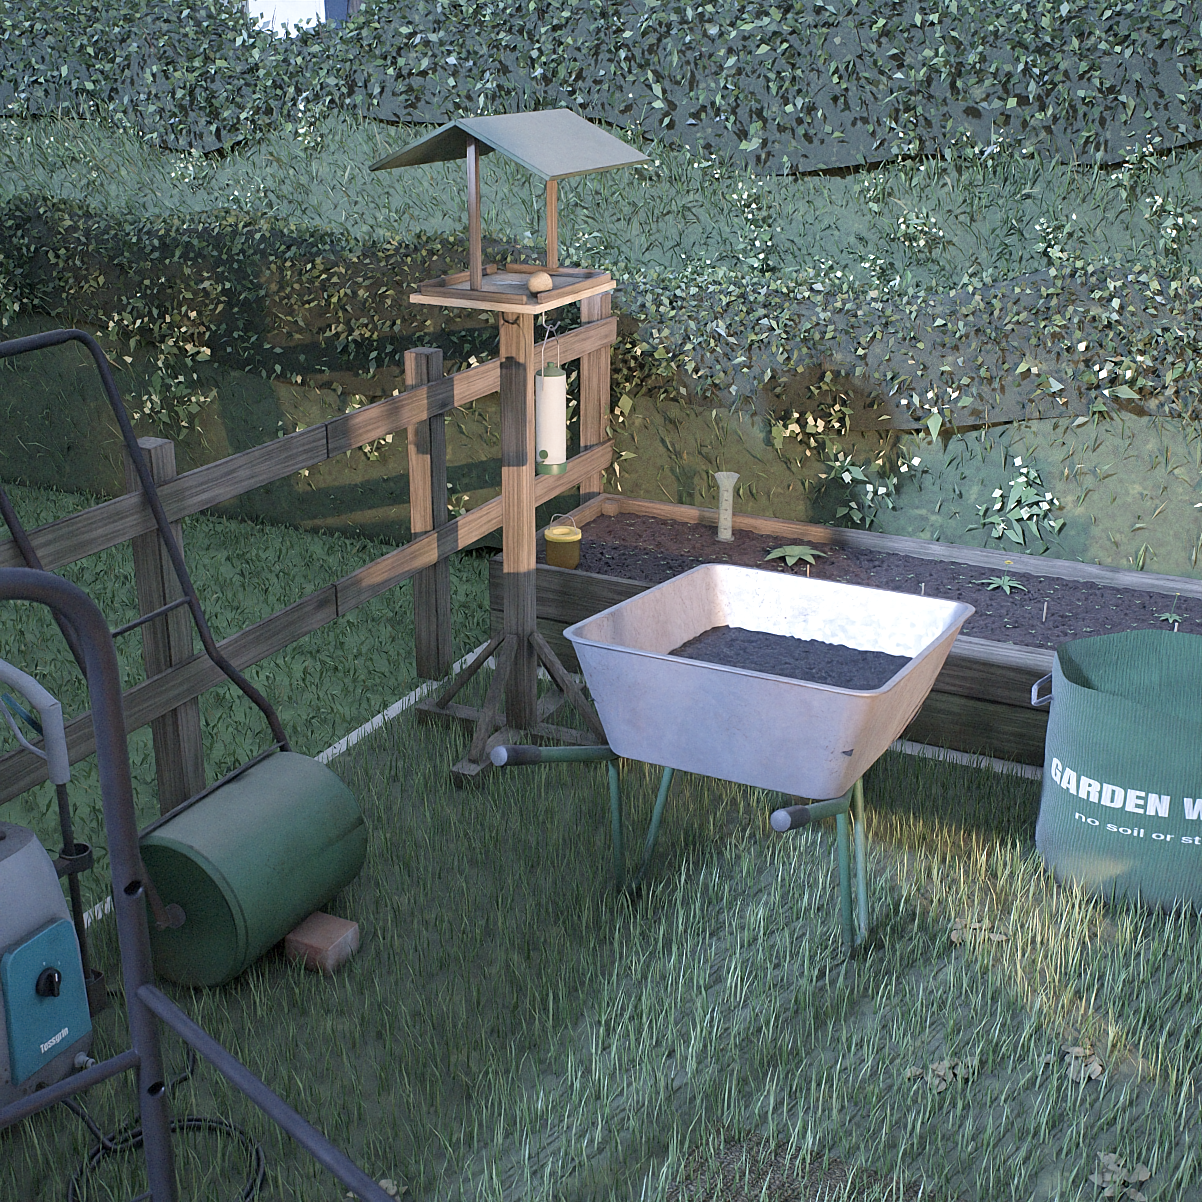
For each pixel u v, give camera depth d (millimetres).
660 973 2977
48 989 2506
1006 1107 2556
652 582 4308
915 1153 2492
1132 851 3129
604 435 5016
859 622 3365
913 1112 2602
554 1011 2861
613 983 2929
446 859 3376
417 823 3527
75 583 5060
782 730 2726
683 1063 2702
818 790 2756
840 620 3382
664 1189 2427
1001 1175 2425
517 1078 2680
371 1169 2466
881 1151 2502
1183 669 3437
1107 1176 2441
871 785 3714
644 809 3535
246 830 2889
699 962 3013
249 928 2814
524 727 3883
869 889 3269
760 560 4495
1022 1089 2659
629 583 4177
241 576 5130
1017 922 3032
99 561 5274
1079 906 3211
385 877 3304
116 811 1500
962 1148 2519
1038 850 3332
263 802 2968
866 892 3057
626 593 4189
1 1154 2494
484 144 3573
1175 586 4231
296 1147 2513
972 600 4190
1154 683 3467
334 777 3110
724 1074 2693
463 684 3956
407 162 3391
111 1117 2579
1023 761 3833
